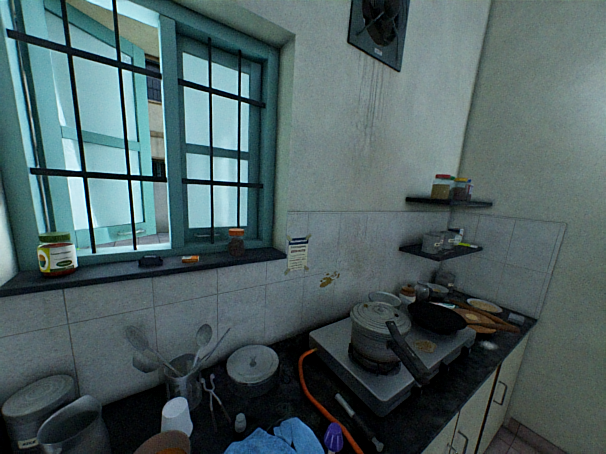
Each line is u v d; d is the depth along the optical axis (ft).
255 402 2.514
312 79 2.986
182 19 2.427
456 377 3.050
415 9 3.780
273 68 3.063
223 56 2.878
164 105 2.488
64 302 2.036
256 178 3.436
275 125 3.238
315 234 3.512
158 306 2.474
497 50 4.998
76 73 2.397
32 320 1.944
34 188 2.130
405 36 3.776
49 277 2.041
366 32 3.271
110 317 2.250
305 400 2.576
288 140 3.023
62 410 1.695
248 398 2.555
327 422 2.348
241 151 3.235
